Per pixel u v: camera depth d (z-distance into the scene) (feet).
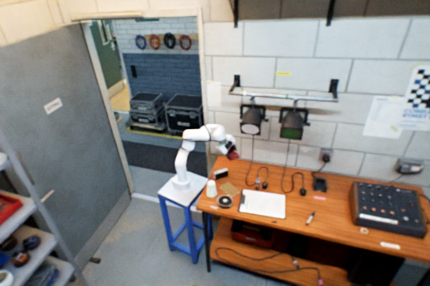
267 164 7.404
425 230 5.027
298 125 5.666
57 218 7.211
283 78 6.036
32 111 6.112
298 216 5.874
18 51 5.632
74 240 7.939
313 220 5.752
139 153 13.453
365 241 5.240
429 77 5.049
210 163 8.196
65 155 7.204
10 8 5.930
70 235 7.756
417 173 6.144
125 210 10.407
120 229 9.673
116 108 18.061
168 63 14.078
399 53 5.022
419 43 4.832
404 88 5.301
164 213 7.684
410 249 5.023
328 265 7.230
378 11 4.786
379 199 5.606
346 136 6.255
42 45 6.146
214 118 7.295
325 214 5.852
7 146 4.710
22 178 5.062
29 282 6.157
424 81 5.112
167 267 8.301
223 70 6.441
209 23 5.955
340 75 5.587
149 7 6.239
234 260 7.595
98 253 8.936
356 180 6.602
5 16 5.851
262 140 7.138
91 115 7.967
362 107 5.781
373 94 5.565
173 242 8.498
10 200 5.557
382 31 4.928
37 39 6.009
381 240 5.227
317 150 6.721
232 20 5.744
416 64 5.009
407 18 4.703
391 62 5.140
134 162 12.874
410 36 4.823
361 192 5.780
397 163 6.091
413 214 5.282
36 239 6.003
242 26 5.744
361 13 4.892
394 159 6.152
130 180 10.826
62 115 6.941
